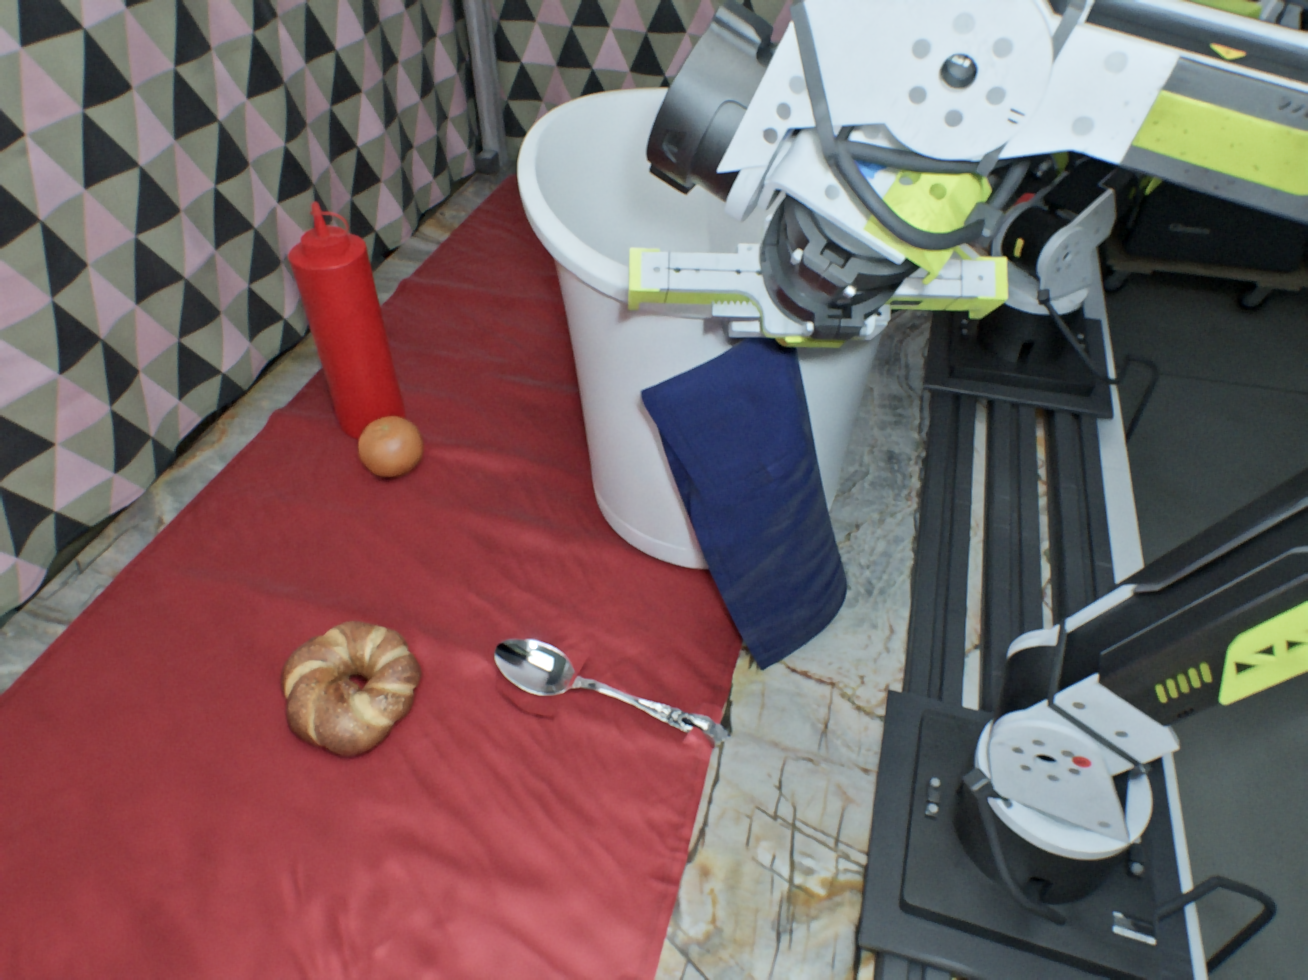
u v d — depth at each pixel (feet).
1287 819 4.664
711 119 1.093
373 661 2.314
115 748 2.239
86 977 1.852
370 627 2.378
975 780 1.623
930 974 1.721
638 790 2.143
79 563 2.705
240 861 2.025
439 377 3.392
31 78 2.359
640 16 4.220
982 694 2.280
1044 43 0.881
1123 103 0.899
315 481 2.964
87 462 2.726
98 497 2.801
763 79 1.017
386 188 3.982
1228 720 5.096
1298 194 0.873
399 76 3.987
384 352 2.961
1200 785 4.805
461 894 1.965
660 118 1.114
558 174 2.362
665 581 2.630
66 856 2.039
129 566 2.685
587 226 2.545
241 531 2.795
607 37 4.347
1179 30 0.933
